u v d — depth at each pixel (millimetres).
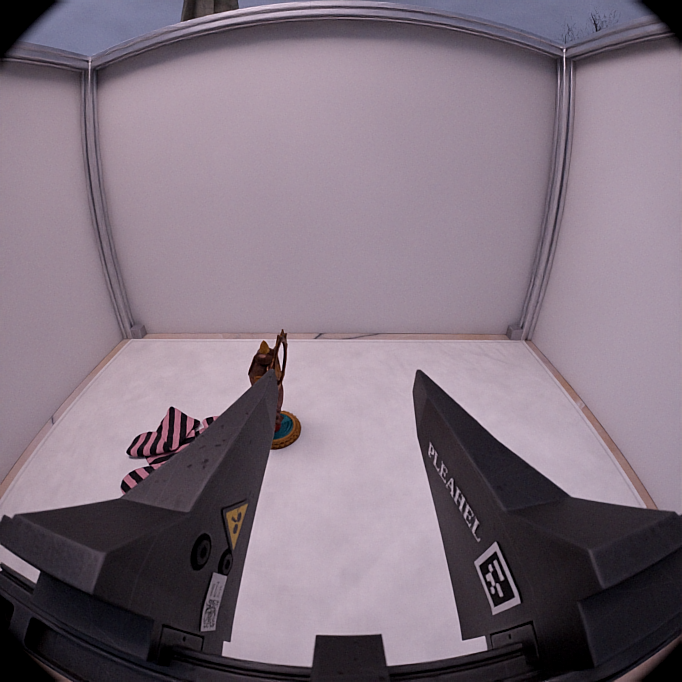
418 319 682
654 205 292
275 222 571
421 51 403
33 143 300
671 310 287
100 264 560
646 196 304
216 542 57
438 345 656
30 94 247
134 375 540
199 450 63
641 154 291
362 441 429
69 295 471
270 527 310
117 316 630
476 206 555
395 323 687
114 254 574
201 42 375
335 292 648
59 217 414
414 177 530
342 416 472
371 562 277
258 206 553
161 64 387
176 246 585
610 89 304
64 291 456
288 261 612
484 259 611
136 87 404
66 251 449
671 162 240
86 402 459
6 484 271
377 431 445
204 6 601
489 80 424
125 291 630
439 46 396
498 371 573
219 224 567
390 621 221
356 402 500
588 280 470
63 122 353
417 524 316
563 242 535
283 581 255
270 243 592
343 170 524
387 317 679
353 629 215
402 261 615
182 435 407
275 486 359
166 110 440
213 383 532
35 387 380
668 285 290
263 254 603
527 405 485
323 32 385
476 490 59
